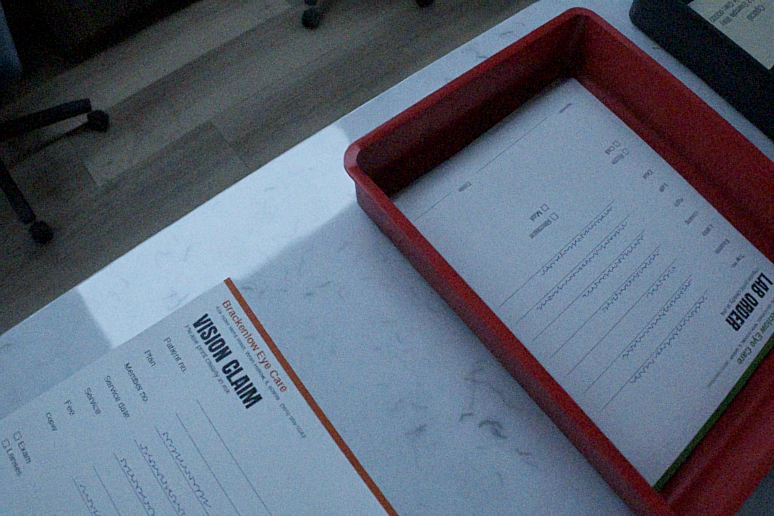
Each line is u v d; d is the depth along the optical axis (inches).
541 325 15.84
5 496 13.85
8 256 55.71
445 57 20.78
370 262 17.12
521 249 16.91
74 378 15.40
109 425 14.83
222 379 15.46
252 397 15.25
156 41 68.90
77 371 15.56
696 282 16.36
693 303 16.06
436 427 14.93
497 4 71.73
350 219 17.77
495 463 14.47
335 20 70.19
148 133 62.52
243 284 16.80
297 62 67.02
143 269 17.01
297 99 64.50
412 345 15.97
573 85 19.88
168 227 17.66
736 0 22.30
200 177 59.89
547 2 22.23
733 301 16.06
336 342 16.02
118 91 65.33
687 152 18.22
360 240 17.44
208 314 16.31
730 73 19.09
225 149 61.47
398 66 66.72
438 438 14.80
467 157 18.38
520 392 15.33
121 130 62.75
